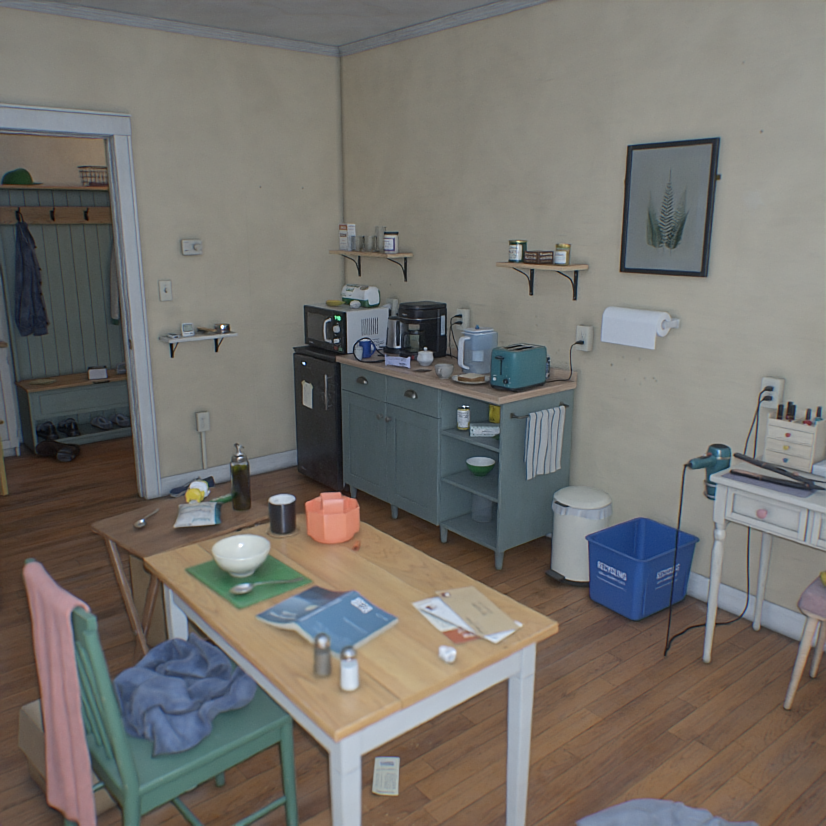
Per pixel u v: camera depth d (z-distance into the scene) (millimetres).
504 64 3831
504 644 1708
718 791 2303
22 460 5328
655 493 3539
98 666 1564
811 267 2853
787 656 2998
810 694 2764
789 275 2919
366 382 4242
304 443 4873
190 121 4343
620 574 3247
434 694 1634
